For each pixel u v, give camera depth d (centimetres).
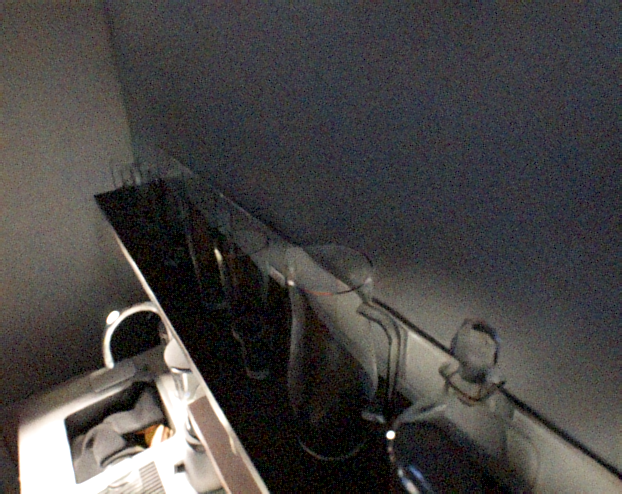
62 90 159.6
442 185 46.6
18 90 152.1
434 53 43.4
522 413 44.0
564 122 34.6
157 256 97.7
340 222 64.6
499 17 37.0
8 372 177.5
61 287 179.6
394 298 58.1
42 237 170.1
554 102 34.8
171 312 78.8
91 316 190.3
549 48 34.2
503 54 37.4
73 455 143.0
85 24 157.7
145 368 155.9
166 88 121.4
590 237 35.0
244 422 56.9
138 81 145.9
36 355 181.9
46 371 186.2
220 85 89.7
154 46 121.5
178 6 98.9
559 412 41.2
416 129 47.8
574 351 38.5
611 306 34.9
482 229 43.6
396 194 53.0
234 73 82.8
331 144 61.8
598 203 33.9
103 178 176.5
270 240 85.1
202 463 111.6
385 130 51.9
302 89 64.7
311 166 67.7
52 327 182.2
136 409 145.9
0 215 159.9
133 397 150.8
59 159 165.5
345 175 60.8
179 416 138.1
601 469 38.2
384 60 49.3
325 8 55.8
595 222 34.4
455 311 49.4
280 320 75.5
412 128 48.2
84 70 161.7
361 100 54.2
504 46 37.2
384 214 55.8
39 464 125.1
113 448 134.9
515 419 44.7
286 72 67.3
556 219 37.0
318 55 59.4
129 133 177.2
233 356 68.0
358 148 57.0
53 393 148.9
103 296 190.8
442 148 45.4
